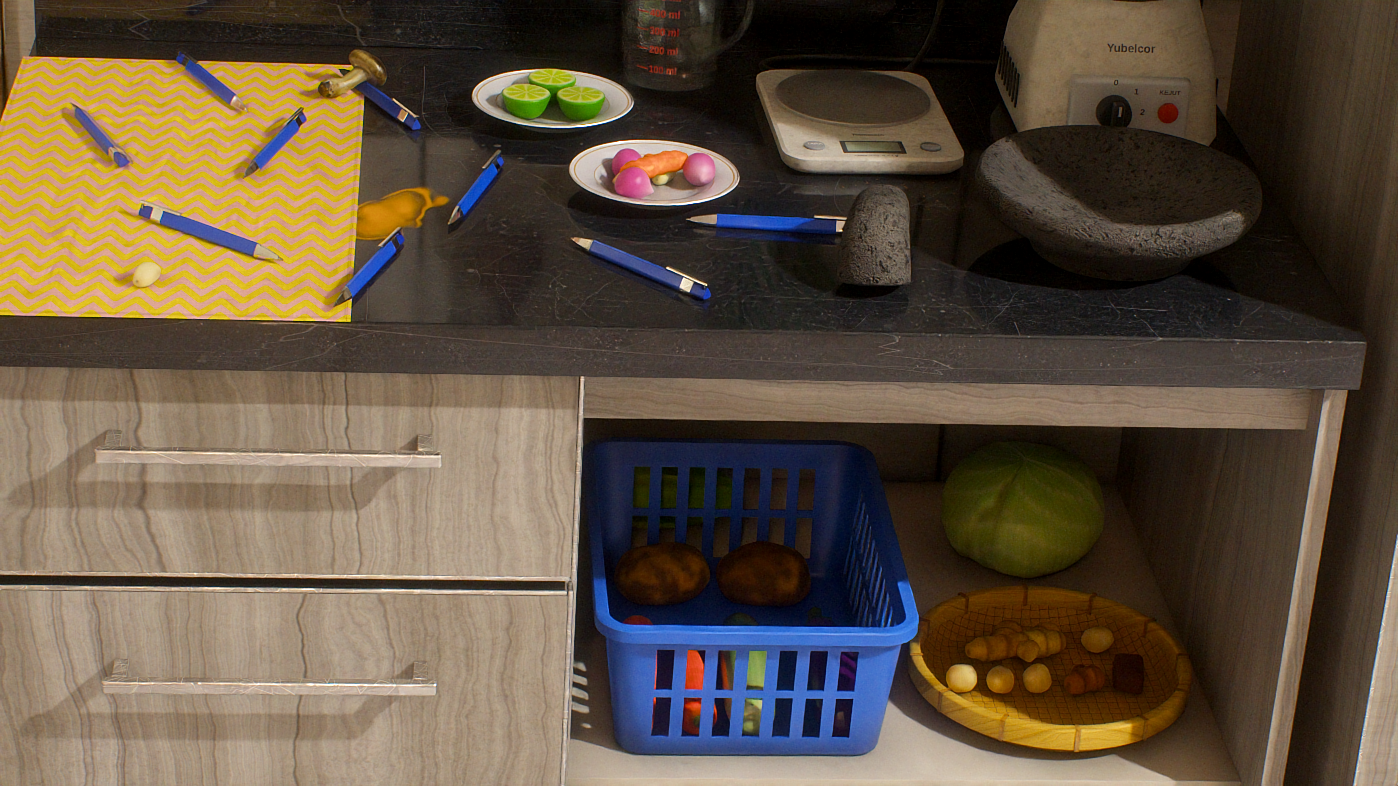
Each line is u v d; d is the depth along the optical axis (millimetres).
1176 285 2333
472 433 2265
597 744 2509
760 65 2708
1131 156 2433
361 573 2309
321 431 2255
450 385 2246
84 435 2242
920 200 2458
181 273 2248
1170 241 2268
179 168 2428
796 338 2222
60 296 2200
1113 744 2517
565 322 2211
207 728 2359
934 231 2402
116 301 2198
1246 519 2511
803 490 2931
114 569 2292
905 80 2655
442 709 2367
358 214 2369
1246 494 2513
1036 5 2565
